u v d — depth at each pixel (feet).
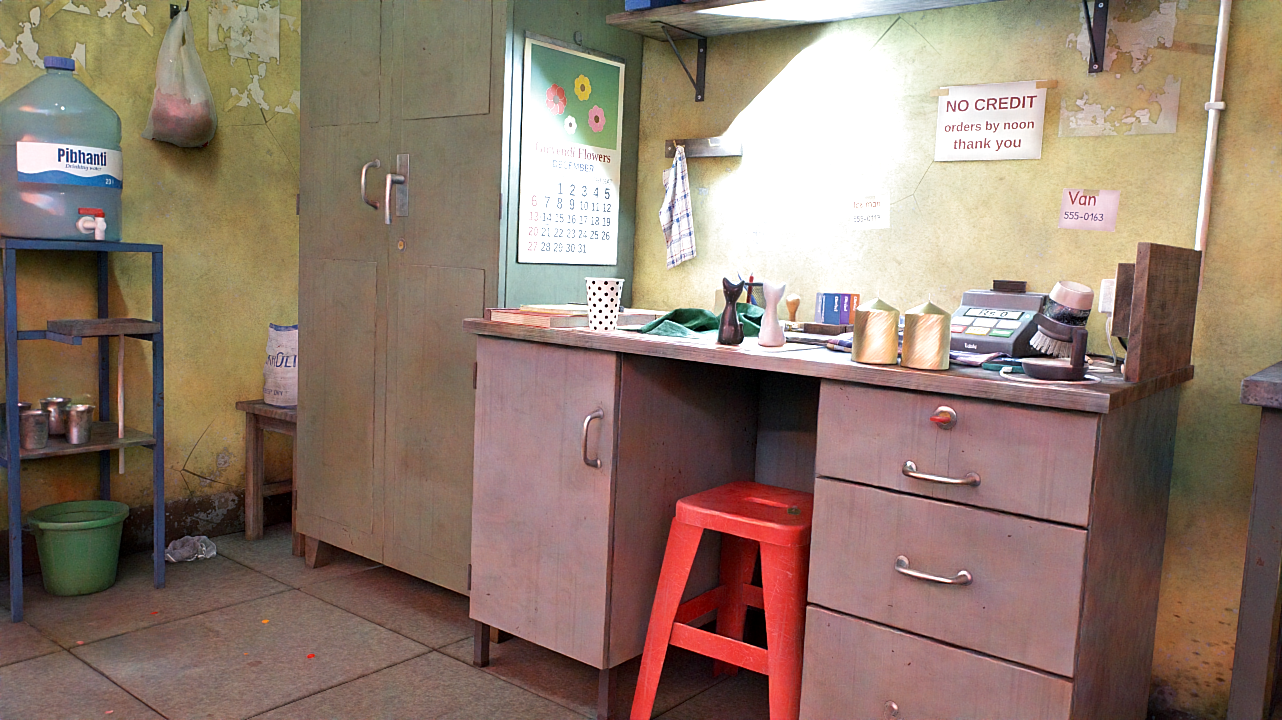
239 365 9.836
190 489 9.569
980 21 6.382
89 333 7.186
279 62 9.844
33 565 8.534
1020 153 6.260
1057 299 4.493
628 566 6.301
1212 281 5.638
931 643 4.829
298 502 8.886
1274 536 3.774
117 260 8.824
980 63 6.396
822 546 5.178
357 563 9.181
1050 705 4.486
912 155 6.717
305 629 7.584
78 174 7.538
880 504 4.959
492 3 6.984
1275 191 5.426
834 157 7.077
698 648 5.991
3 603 7.840
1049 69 6.132
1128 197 5.890
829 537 5.150
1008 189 6.327
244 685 6.598
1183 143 5.693
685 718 6.408
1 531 8.312
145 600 8.031
